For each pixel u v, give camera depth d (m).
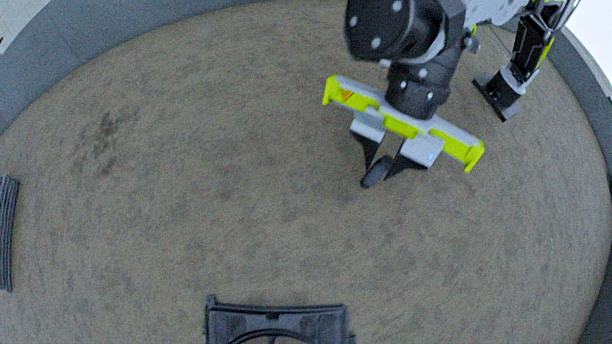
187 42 0.438
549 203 0.307
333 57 0.420
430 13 0.093
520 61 0.274
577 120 0.508
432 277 0.256
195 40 0.440
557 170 0.350
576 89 0.620
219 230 0.273
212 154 0.318
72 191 0.275
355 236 0.279
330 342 0.214
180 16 0.480
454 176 0.321
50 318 0.162
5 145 0.302
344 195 0.301
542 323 0.192
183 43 0.436
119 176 0.294
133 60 0.417
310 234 0.278
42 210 0.248
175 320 0.219
